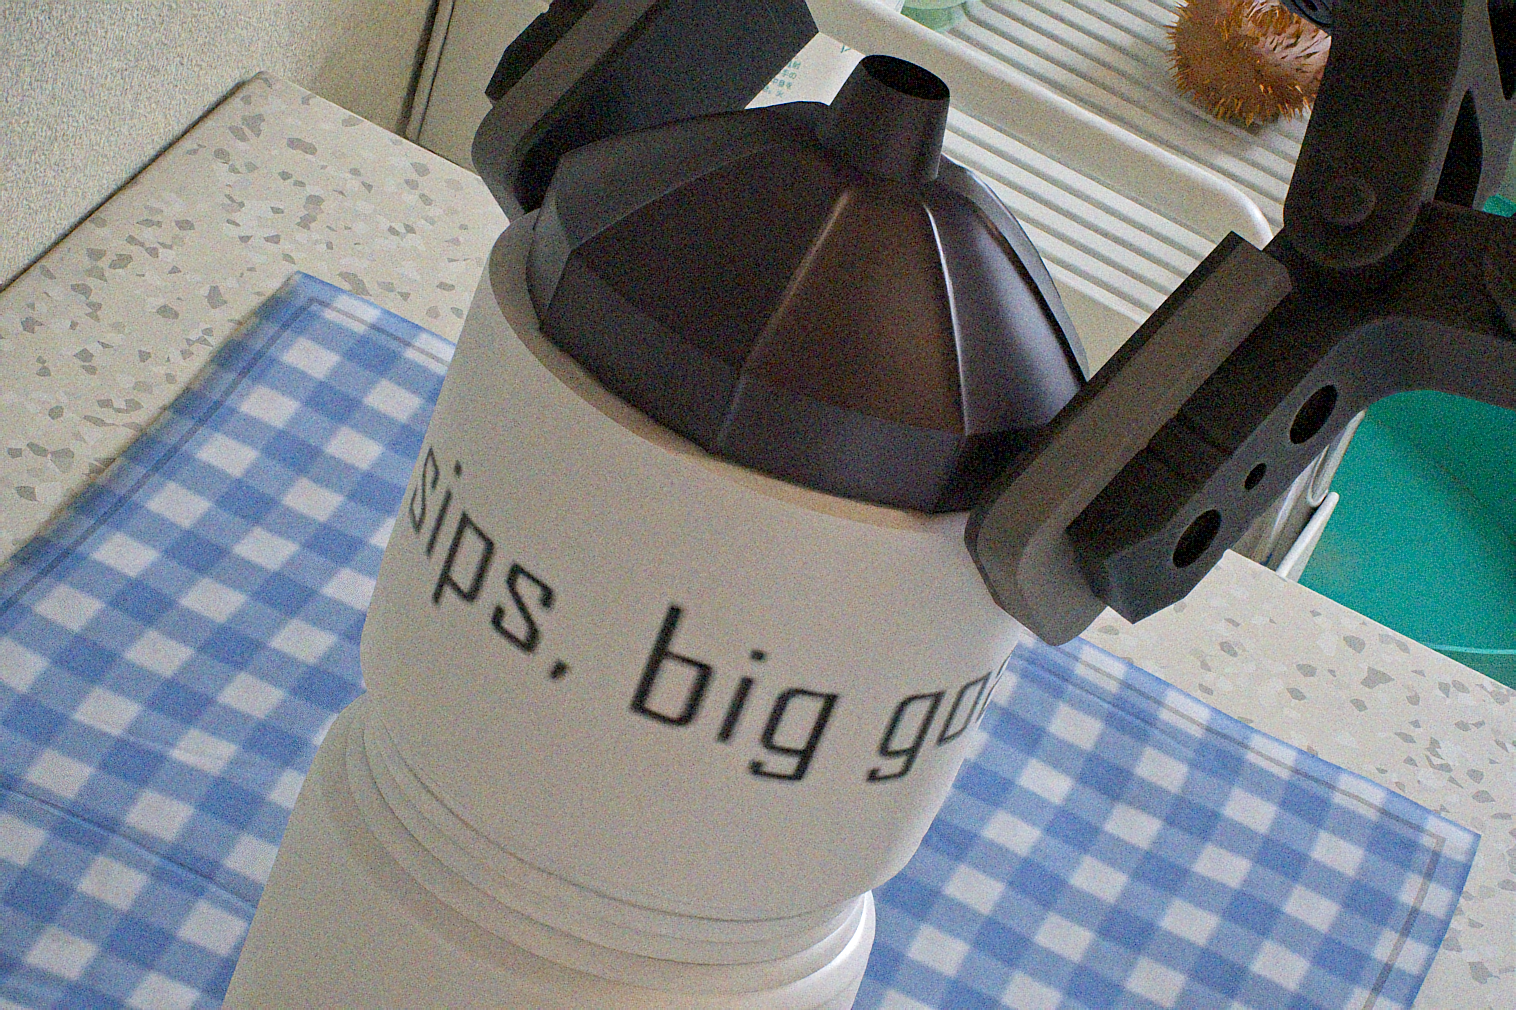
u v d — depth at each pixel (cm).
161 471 94.3
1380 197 34.7
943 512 35.4
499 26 120.5
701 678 35.4
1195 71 136.0
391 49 120.0
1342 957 93.1
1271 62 135.3
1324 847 95.9
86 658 89.0
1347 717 100.1
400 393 99.4
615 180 36.0
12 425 94.6
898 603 35.3
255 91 107.7
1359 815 97.2
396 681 37.3
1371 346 35.1
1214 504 34.9
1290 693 100.2
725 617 35.1
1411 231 34.6
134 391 96.7
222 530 93.5
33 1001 81.1
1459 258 34.8
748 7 38.9
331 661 91.2
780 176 35.4
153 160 104.9
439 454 36.8
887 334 34.8
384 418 98.5
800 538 34.7
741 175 35.4
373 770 38.4
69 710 87.8
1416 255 35.0
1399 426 250.7
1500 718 101.8
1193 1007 90.4
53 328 97.7
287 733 89.1
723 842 36.3
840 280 34.8
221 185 104.0
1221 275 34.9
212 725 88.5
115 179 102.9
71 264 99.8
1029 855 92.5
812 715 35.7
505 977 37.2
